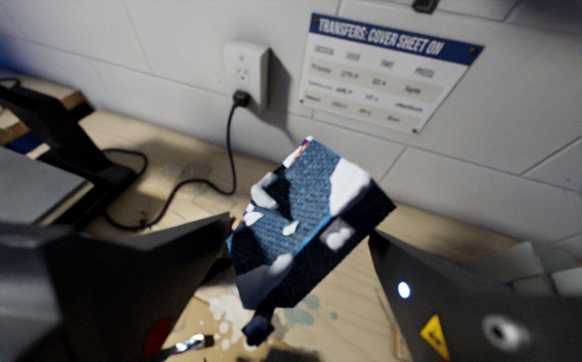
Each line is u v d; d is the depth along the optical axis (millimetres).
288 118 468
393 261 84
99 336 50
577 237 443
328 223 82
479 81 306
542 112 308
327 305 385
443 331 60
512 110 318
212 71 444
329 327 365
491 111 329
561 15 238
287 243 88
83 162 456
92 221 448
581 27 239
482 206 467
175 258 73
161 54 456
